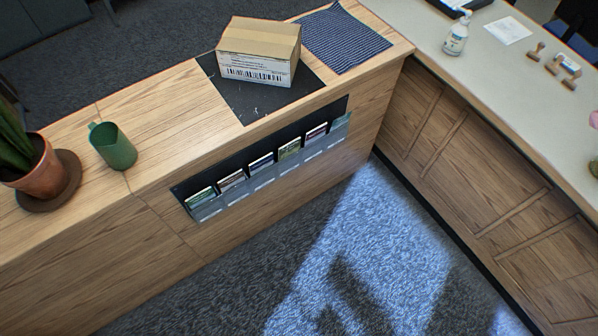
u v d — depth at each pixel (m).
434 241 1.779
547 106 1.055
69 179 0.856
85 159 0.896
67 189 0.830
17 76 2.391
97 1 2.927
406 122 1.617
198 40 2.607
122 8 2.854
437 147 1.507
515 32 1.271
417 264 1.711
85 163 0.889
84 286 1.109
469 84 1.091
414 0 1.350
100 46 2.569
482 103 1.052
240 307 1.581
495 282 1.610
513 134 1.001
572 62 1.169
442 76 1.148
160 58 2.490
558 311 1.272
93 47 2.563
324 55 1.135
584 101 1.080
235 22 1.037
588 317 1.129
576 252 1.073
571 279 1.141
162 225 1.126
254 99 1.023
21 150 0.708
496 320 1.557
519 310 1.531
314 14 1.259
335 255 1.731
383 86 1.337
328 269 1.691
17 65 2.460
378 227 1.817
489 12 1.338
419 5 1.331
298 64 1.110
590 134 0.998
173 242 1.272
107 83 2.345
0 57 2.473
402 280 1.667
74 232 0.863
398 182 1.969
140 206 0.966
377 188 1.944
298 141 1.143
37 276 0.897
